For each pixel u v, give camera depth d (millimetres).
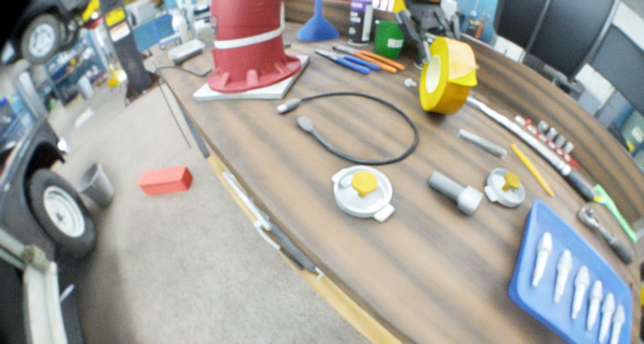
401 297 189
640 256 1227
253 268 1030
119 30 1187
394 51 492
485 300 189
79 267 772
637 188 249
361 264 204
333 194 246
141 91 2045
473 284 199
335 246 212
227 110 328
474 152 316
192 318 835
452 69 257
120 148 1443
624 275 202
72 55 1859
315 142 291
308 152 280
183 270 962
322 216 229
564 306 178
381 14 513
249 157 268
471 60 255
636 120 1748
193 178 1305
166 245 1020
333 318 939
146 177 1130
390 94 387
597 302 162
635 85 361
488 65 424
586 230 253
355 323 742
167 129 1601
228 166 281
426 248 218
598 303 176
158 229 1066
